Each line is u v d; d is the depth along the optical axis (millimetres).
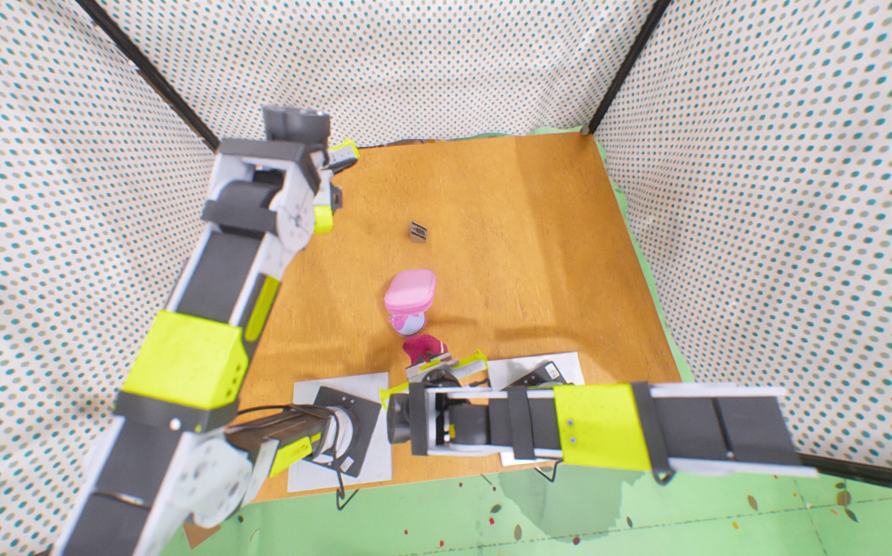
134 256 600
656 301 1517
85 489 206
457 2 611
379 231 825
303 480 609
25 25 466
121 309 568
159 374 224
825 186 426
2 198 421
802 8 434
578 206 853
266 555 1165
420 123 885
